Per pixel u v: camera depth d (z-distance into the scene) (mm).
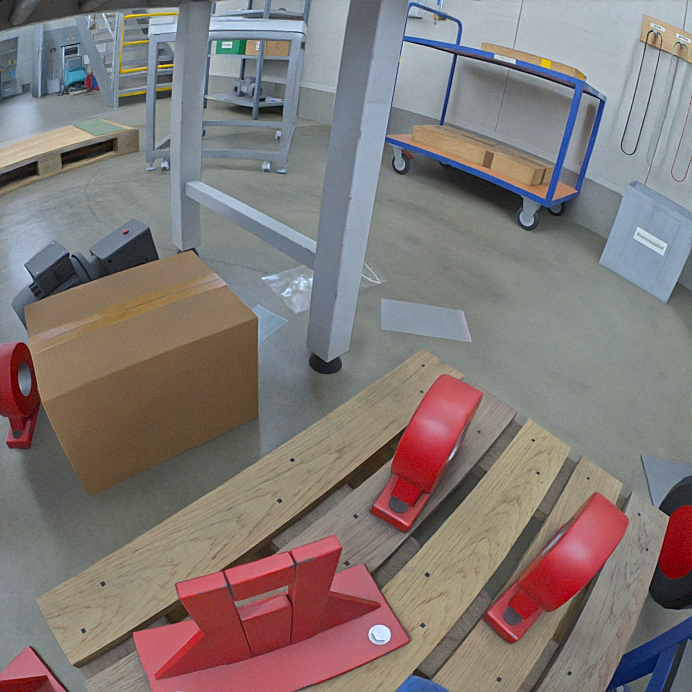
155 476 703
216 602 233
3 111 4817
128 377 584
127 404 606
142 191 1724
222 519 522
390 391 758
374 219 1730
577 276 1660
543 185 2021
